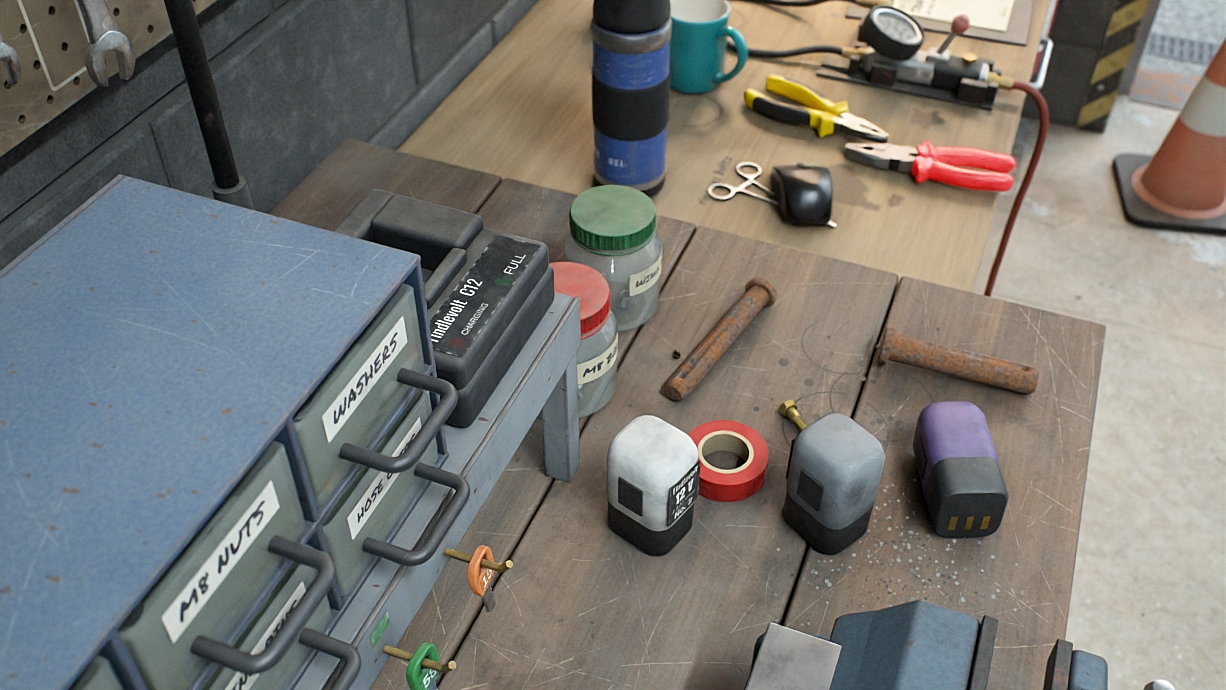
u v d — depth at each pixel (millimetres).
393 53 1255
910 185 1249
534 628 752
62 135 844
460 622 755
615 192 933
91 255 542
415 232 696
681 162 1277
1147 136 2725
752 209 1215
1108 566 1831
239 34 1003
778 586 777
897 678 589
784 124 1334
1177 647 1725
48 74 786
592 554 795
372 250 546
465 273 679
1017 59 1446
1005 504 778
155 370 486
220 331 504
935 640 604
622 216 910
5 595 405
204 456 452
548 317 726
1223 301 2297
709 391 910
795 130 1325
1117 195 2554
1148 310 2276
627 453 749
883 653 611
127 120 903
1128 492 1941
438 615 759
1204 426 2051
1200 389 2118
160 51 917
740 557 794
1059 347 949
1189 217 2460
